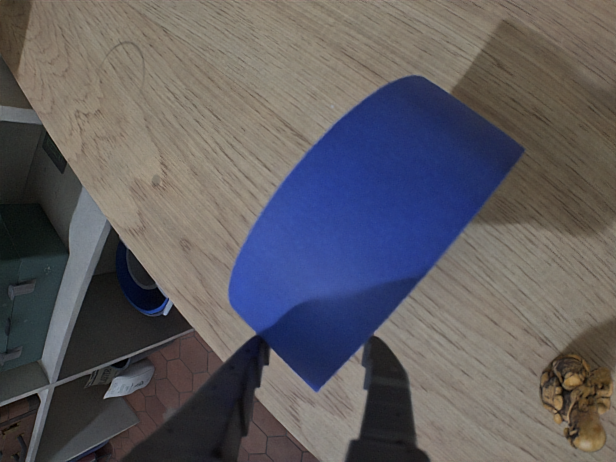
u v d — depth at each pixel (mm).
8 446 924
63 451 1338
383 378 108
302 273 97
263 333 120
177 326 1377
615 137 151
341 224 93
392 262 88
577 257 164
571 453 166
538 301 173
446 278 194
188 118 261
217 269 259
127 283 1289
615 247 155
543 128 167
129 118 290
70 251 748
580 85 156
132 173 291
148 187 284
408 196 90
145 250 290
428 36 187
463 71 181
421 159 93
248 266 107
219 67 247
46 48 354
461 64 181
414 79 113
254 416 1391
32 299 727
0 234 648
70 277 757
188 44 258
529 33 164
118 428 1612
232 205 249
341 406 225
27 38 377
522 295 177
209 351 1463
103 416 1612
